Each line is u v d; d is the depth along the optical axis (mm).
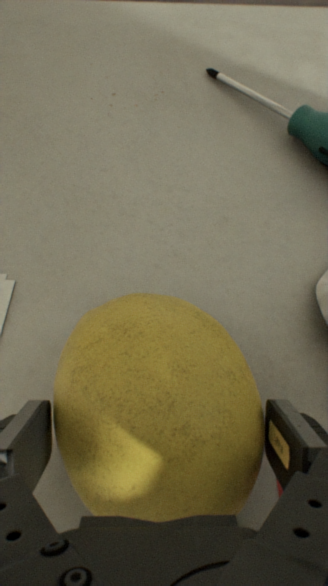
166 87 330
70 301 217
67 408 130
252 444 127
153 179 271
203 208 257
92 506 126
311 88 335
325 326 213
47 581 53
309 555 61
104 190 264
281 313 217
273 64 354
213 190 267
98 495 121
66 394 132
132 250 237
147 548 71
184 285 225
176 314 140
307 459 107
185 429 115
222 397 123
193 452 115
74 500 166
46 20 386
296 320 215
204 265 233
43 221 248
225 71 346
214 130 301
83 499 128
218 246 241
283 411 129
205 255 237
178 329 133
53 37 369
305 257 238
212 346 134
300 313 217
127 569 66
